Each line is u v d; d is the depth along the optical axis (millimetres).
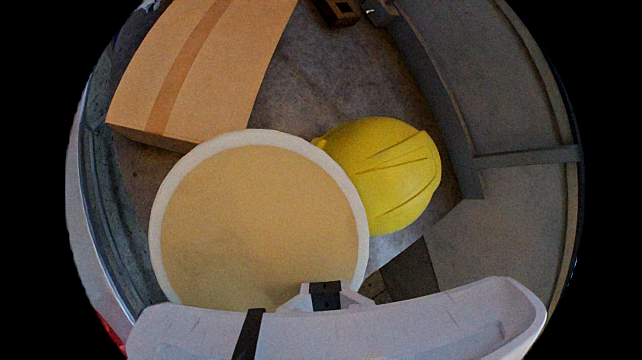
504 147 486
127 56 324
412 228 559
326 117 490
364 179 345
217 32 275
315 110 482
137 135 284
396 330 86
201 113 274
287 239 164
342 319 100
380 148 349
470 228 714
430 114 589
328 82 493
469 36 407
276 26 307
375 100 531
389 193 344
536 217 448
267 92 449
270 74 451
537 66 254
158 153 376
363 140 358
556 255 378
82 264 247
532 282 490
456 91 543
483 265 707
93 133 815
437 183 386
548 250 415
